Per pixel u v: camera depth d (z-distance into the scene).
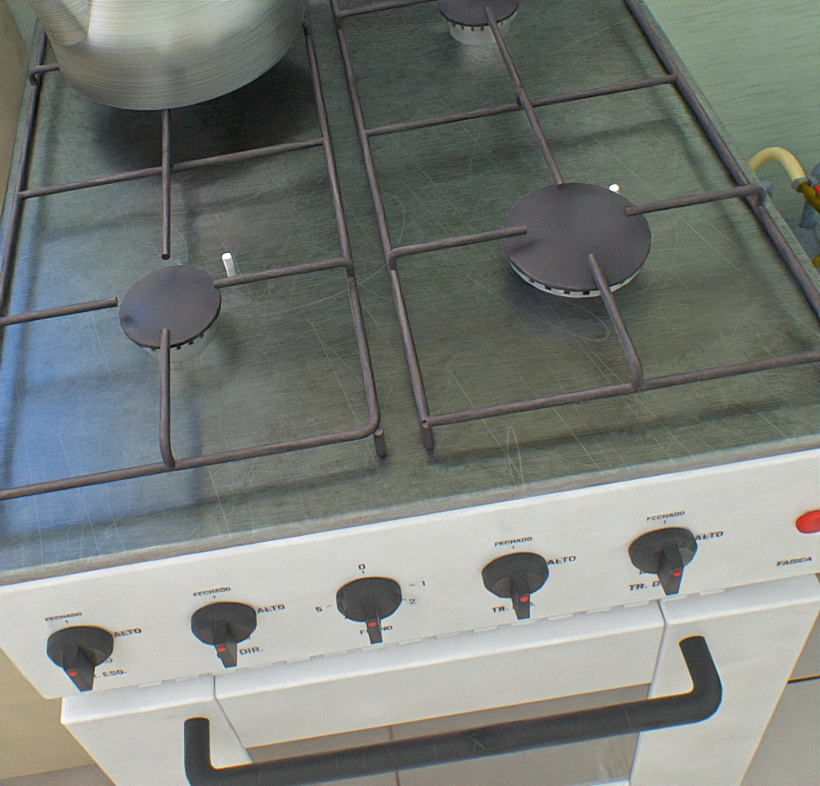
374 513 0.526
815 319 0.570
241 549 0.537
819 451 0.528
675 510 0.554
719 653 0.697
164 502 0.548
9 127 0.948
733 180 0.656
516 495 0.526
